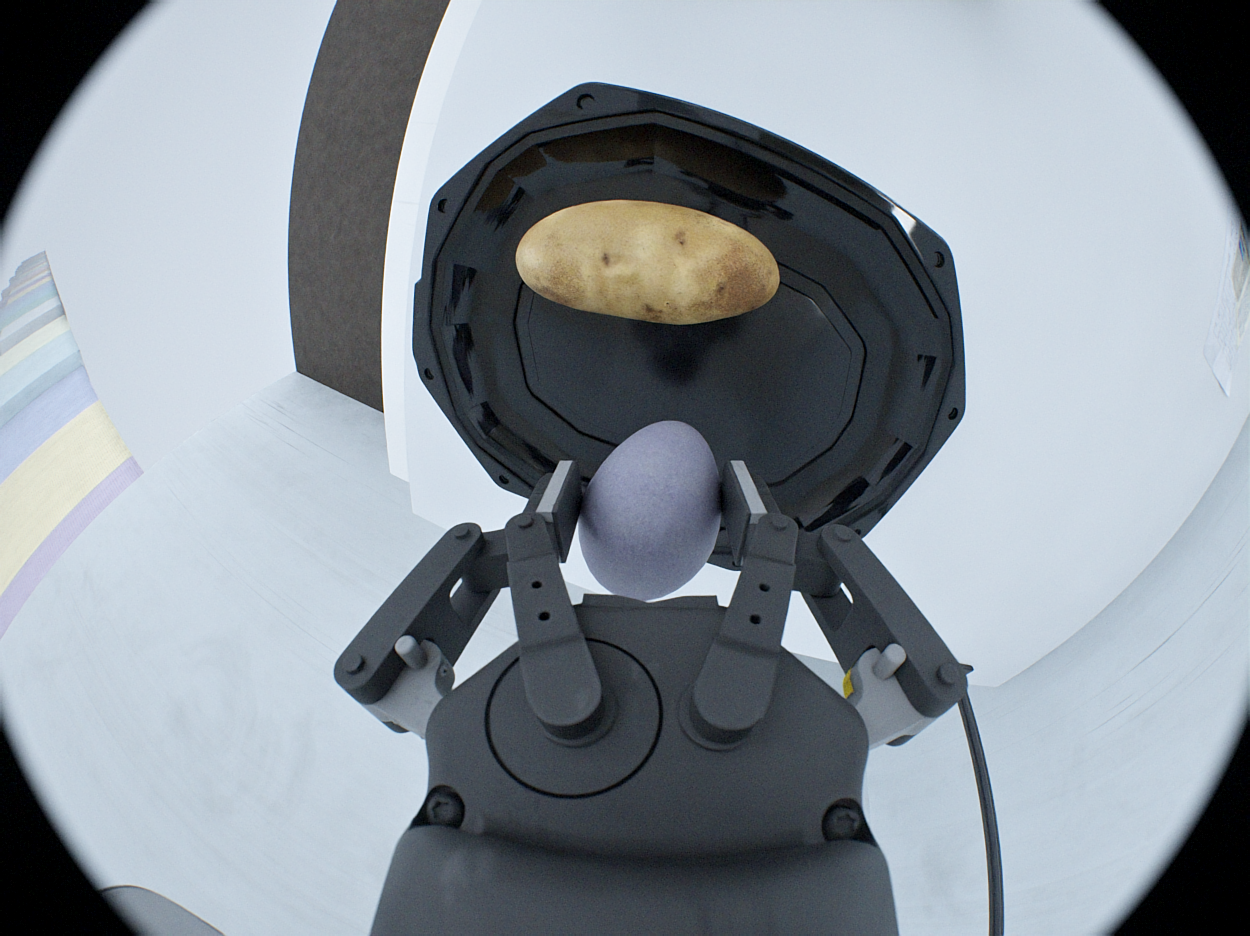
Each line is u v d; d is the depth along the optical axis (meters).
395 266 0.216
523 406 0.265
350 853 0.297
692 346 0.218
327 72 0.412
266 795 0.285
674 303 0.152
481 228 0.179
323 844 0.282
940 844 0.362
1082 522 0.203
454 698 0.053
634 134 0.134
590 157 0.150
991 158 0.088
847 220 0.140
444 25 0.096
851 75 0.093
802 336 0.198
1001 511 0.231
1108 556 0.210
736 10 0.082
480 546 0.095
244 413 0.895
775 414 0.233
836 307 0.183
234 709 0.364
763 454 0.254
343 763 0.430
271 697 0.437
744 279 0.138
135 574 0.347
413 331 0.214
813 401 0.221
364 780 0.427
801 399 0.222
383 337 0.256
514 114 0.143
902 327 0.172
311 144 0.582
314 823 0.304
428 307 0.202
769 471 0.261
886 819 0.565
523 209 0.177
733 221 0.165
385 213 0.757
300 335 1.062
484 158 0.141
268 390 1.028
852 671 0.062
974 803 0.365
